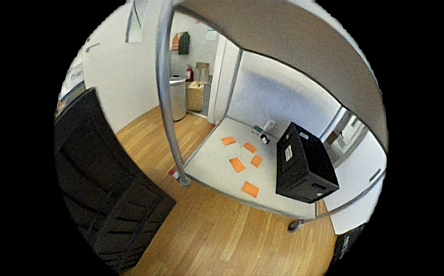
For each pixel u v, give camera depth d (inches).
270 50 11.10
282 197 14.91
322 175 13.40
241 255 11.84
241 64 24.13
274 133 34.40
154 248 9.42
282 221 18.11
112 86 18.32
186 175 16.27
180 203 19.29
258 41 8.86
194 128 39.20
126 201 5.47
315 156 18.18
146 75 31.36
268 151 23.43
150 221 10.40
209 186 14.88
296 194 13.47
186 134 35.96
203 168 17.29
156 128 35.37
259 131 26.09
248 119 35.70
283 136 22.83
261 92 27.49
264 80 24.64
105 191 3.26
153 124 36.76
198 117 45.41
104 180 3.42
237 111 35.52
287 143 19.53
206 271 8.06
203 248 12.61
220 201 21.54
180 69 95.52
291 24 2.15
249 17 3.38
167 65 5.03
